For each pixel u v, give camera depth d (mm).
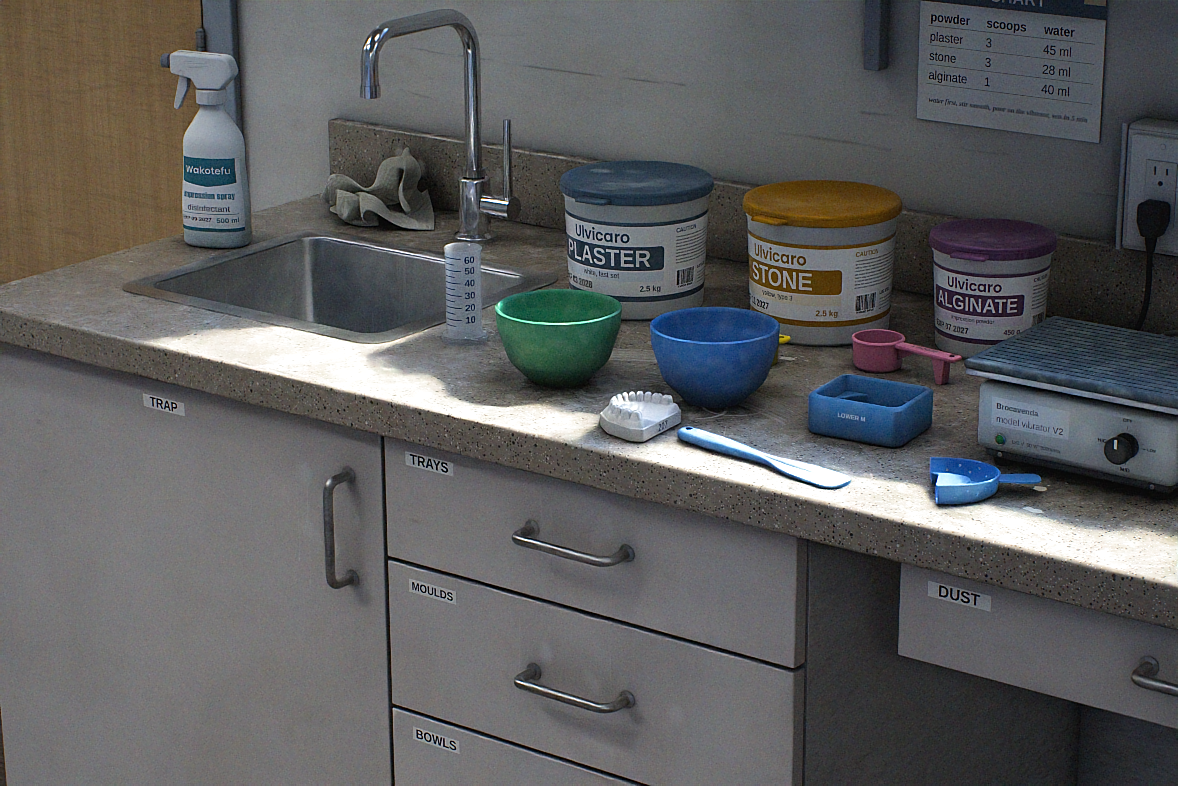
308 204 3323
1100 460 2302
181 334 2784
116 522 2885
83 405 2869
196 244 3122
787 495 2313
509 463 2496
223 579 2804
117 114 3612
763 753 2425
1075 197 2791
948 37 2831
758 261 2737
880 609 2489
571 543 2501
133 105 3589
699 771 2476
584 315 2662
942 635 2275
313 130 3418
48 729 3046
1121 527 2227
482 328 2798
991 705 2722
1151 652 2157
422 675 2663
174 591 2856
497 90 3220
